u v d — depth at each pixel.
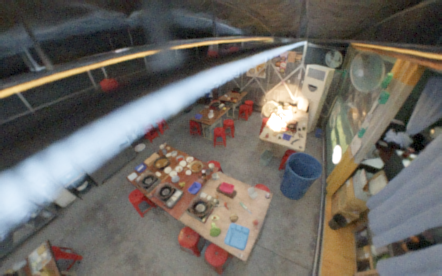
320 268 1.464
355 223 1.836
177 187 2.110
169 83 0.135
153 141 4.231
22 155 0.056
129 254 1.867
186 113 5.560
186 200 1.933
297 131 3.100
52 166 0.076
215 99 5.761
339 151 2.385
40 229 2.029
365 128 1.662
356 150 1.713
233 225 1.599
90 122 0.083
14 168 0.054
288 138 2.802
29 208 2.109
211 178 2.211
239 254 1.350
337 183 2.022
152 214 2.434
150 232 2.166
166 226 2.262
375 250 1.239
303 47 3.530
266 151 3.444
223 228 1.592
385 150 3.367
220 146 3.938
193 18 2.427
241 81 5.045
